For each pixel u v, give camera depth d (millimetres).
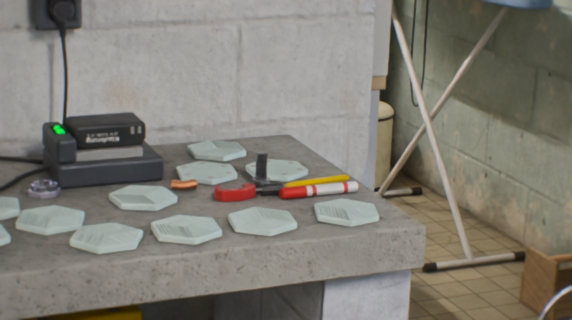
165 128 2290
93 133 2030
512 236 4117
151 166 2061
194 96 2293
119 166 2039
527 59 3945
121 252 1756
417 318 3486
